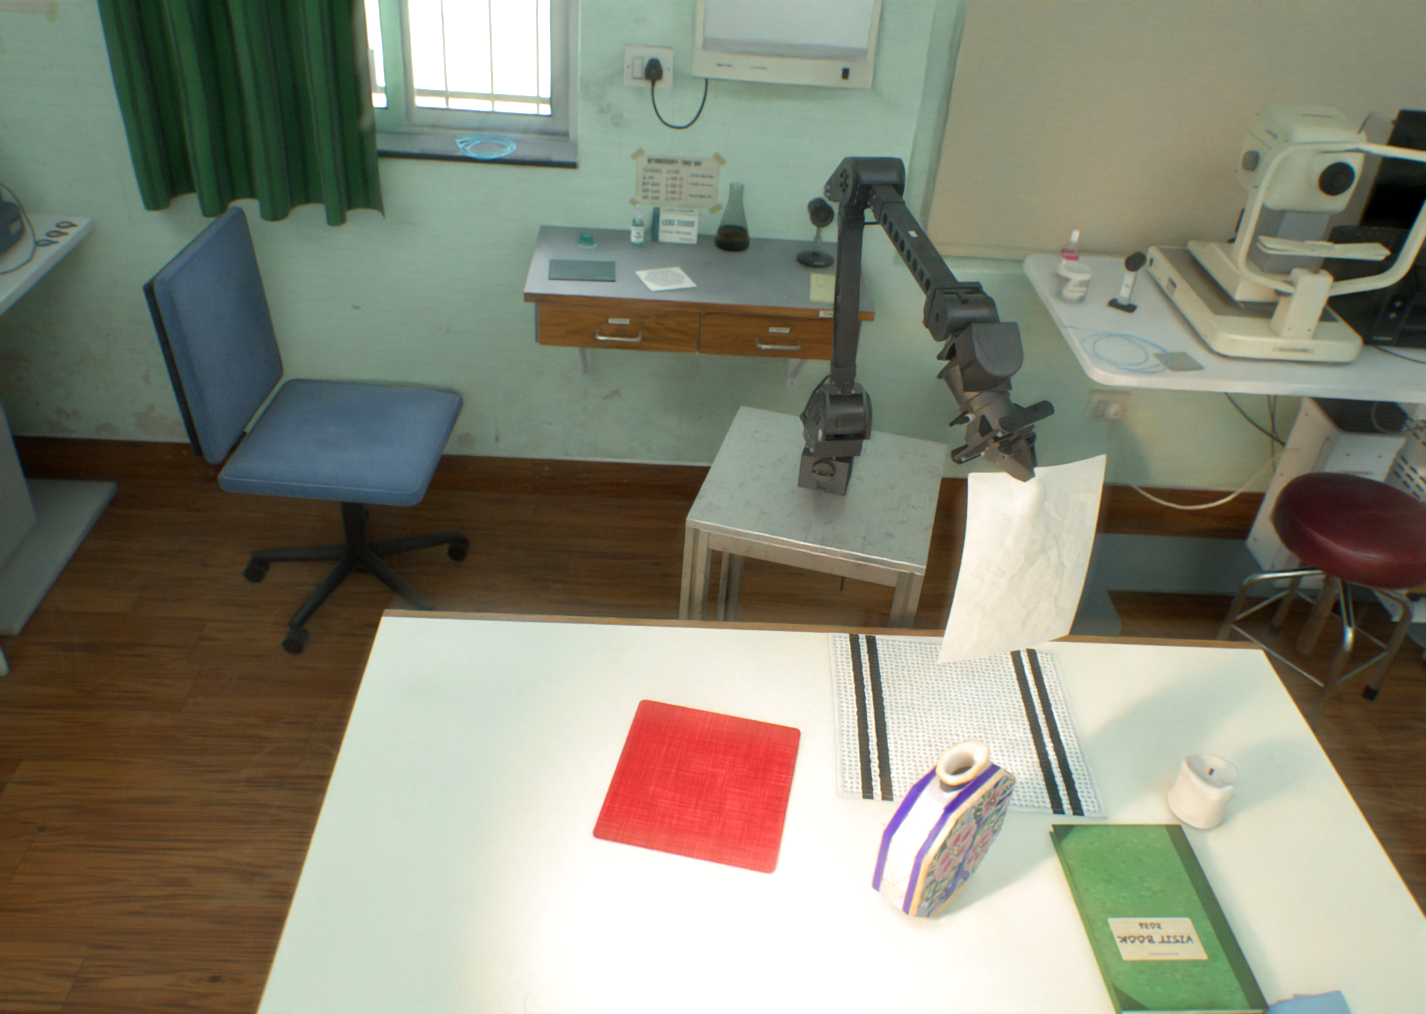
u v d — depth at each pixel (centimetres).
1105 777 161.0
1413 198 280.9
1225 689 177.7
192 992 206.3
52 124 276.1
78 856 227.3
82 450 324.9
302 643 275.3
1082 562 158.6
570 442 330.3
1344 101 289.4
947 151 293.5
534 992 128.5
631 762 156.4
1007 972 135.0
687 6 265.8
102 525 311.8
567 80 288.7
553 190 289.1
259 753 251.6
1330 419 288.9
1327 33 280.0
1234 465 341.7
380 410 279.3
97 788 240.9
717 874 143.0
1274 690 178.4
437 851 142.7
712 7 258.9
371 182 281.7
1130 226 306.2
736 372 319.4
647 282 269.7
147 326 306.1
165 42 265.2
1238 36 279.8
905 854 129.8
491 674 168.4
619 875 141.8
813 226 296.5
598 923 136.2
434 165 284.6
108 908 218.5
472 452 331.0
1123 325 264.6
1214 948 137.9
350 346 311.3
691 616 209.9
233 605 289.7
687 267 278.8
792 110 279.8
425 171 285.4
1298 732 171.2
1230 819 156.5
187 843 231.6
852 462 209.5
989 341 140.2
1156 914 141.2
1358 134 245.4
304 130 276.2
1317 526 259.5
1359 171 247.2
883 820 151.8
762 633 180.1
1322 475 276.5
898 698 170.1
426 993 127.5
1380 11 277.6
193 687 266.0
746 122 281.1
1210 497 346.1
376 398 283.0
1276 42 280.9
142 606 286.9
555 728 160.7
